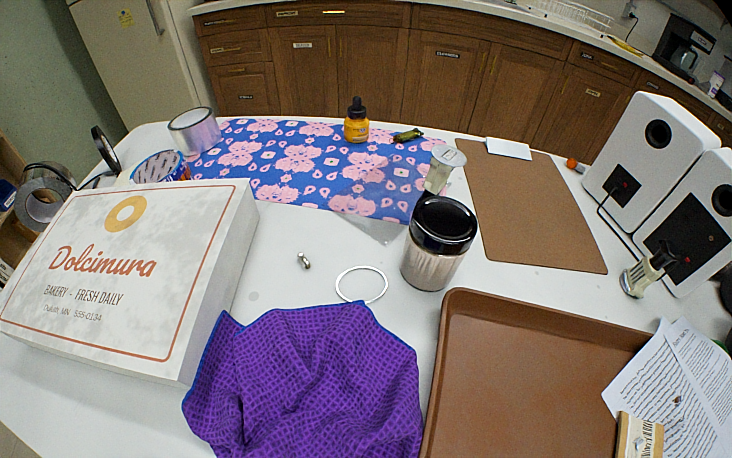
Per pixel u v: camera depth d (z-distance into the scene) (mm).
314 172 484
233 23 1237
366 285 363
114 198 377
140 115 1692
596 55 911
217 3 1111
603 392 263
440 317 306
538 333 312
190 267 297
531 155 506
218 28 1261
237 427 238
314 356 287
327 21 1179
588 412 255
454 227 282
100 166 575
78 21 1061
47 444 257
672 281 317
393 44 1226
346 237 405
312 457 241
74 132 1589
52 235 348
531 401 271
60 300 283
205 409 275
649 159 304
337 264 381
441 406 279
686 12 639
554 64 1043
